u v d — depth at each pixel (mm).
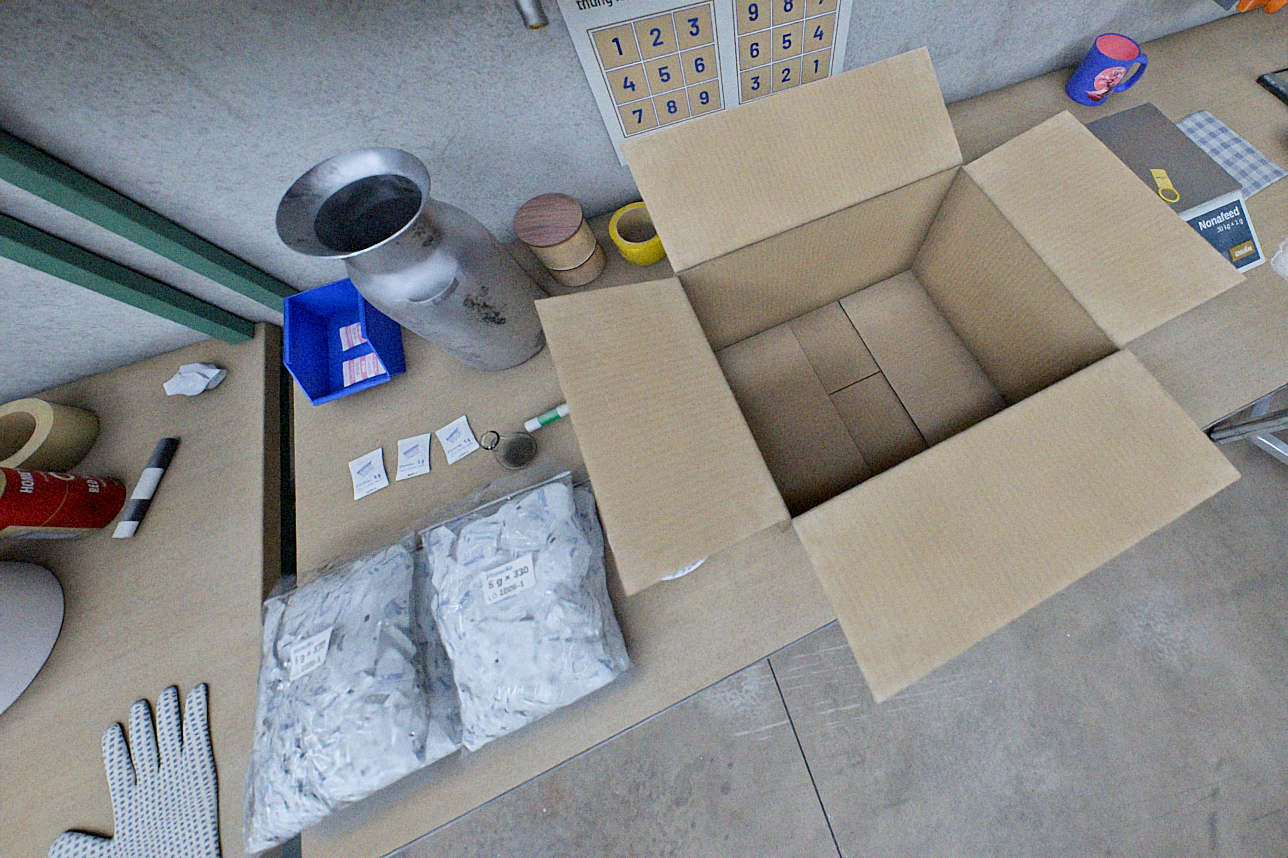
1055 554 388
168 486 642
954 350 731
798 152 528
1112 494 409
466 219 564
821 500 634
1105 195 529
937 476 415
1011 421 438
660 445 402
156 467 638
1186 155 779
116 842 488
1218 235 751
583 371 415
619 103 682
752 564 610
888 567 383
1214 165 770
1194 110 983
